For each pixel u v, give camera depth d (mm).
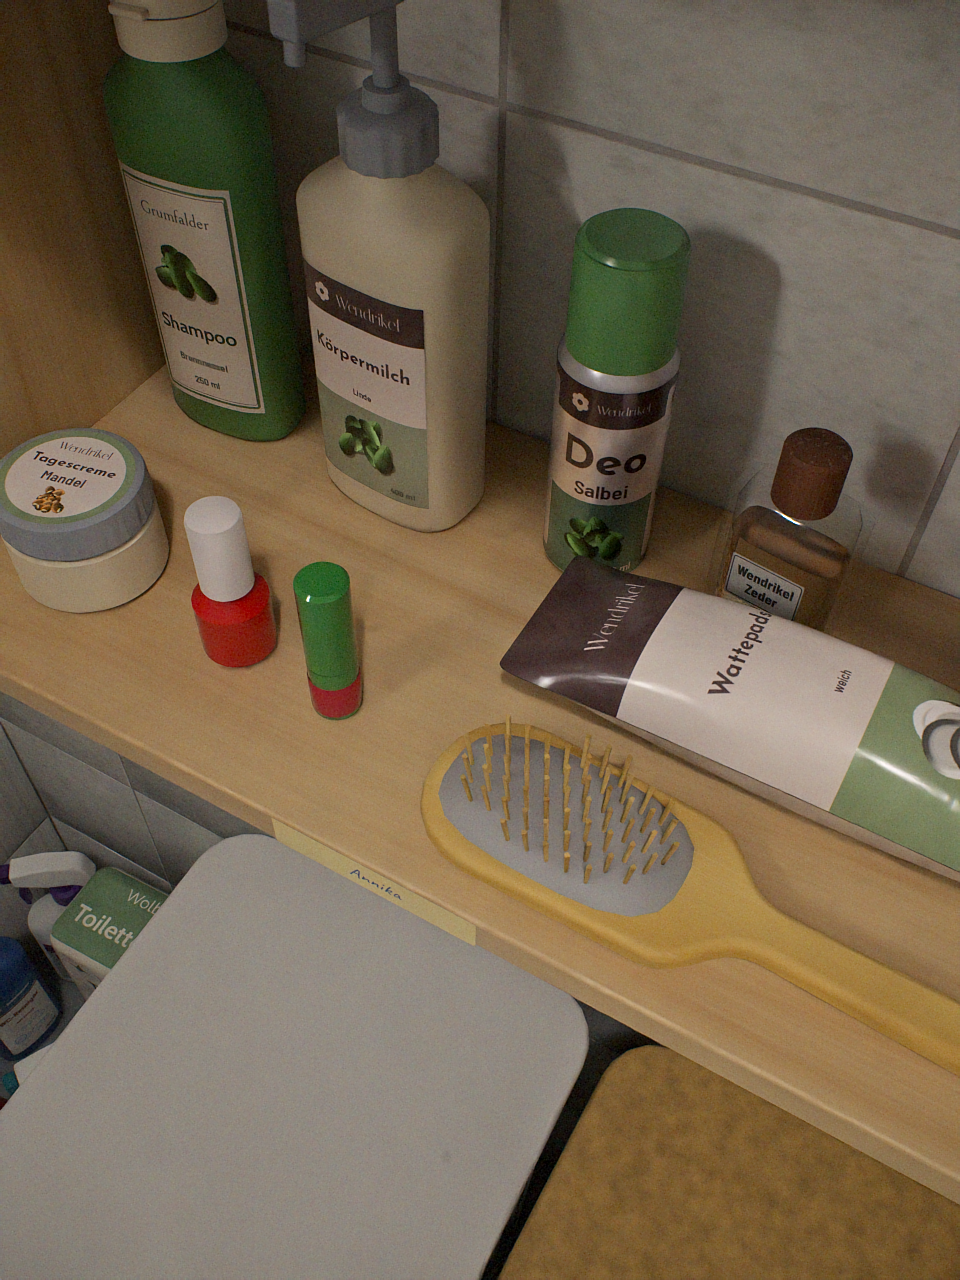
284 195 535
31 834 1384
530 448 553
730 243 440
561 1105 810
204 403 541
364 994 856
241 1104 806
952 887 412
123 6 405
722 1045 376
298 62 351
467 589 497
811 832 425
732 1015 382
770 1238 758
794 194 415
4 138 452
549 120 444
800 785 399
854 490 489
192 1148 788
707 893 396
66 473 466
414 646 477
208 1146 789
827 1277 745
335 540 514
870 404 457
